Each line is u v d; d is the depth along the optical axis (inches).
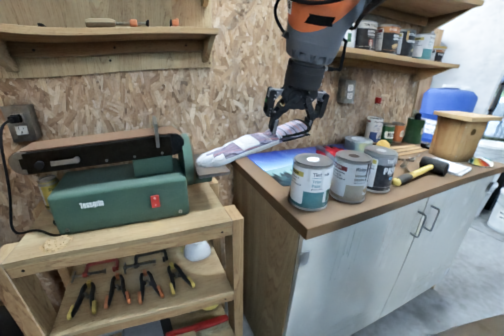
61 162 22.75
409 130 50.03
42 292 25.75
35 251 21.95
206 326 37.88
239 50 35.36
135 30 23.78
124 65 29.86
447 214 37.21
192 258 38.89
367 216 25.16
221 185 42.81
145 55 30.41
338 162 25.88
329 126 47.12
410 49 38.23
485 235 71.49
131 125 33.55
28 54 24.66
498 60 79.86
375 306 39.28
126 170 29.50
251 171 34.49
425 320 45.56
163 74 32.68
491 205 85.03
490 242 68.28
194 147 38.46
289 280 27.47
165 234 26.03
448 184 31.10
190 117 36.47
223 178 42.46
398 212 29.61
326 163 23.90
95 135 26.84
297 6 14.15
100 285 32.90
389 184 28.20
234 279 32.67
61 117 29.37
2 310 27.87
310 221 23.09
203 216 29.44
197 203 32.30
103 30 22.59
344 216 23.77
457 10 40.81
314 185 23.69
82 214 24.49
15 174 29.40
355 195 25.76
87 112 30.52
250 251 39.08
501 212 71.63
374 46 35.26
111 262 37.59
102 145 24.33
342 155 26.26
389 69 46.88
